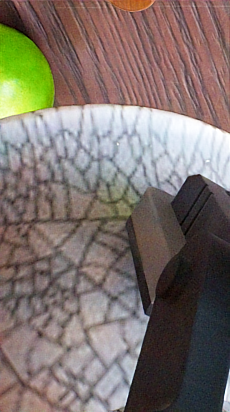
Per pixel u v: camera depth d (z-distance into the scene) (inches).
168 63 13.29
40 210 4.95
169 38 12.91
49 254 4.72
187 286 3.10
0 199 5.01
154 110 5.52
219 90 13.50
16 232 4.85
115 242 4.84
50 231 4.83
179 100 13.85
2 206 4.98
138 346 4.57
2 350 4.47
